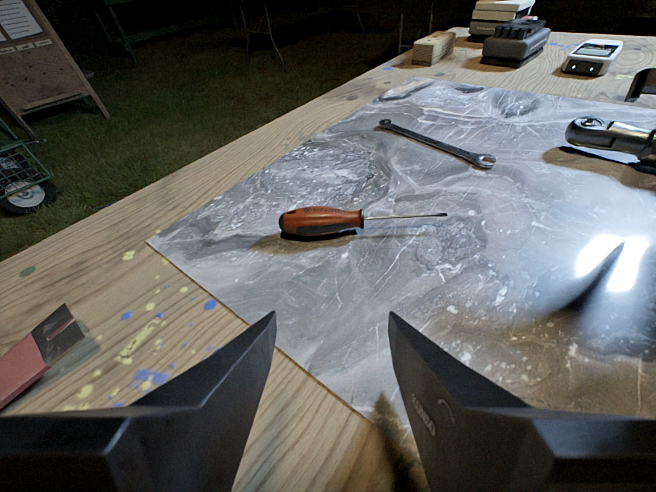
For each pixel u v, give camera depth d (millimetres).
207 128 2317
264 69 3384
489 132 385
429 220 276
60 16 3828
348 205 301
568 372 175
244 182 346
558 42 643
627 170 306
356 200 306
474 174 322
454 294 218
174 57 4152
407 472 149
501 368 179
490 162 336
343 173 344
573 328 193
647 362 175
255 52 3895
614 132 303
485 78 525
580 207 273
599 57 479
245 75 3120
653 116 381
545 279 221
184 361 199
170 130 2317
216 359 85
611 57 475
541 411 59
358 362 188
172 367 197
